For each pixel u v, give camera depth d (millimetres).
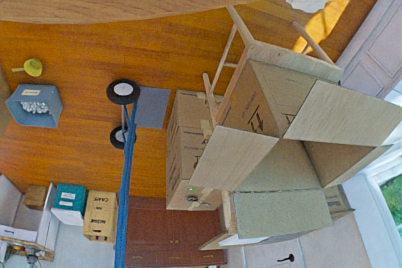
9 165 1884
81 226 2486
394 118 455
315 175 795
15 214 2268
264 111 526
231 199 2539
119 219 763
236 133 451
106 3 222
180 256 2210
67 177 2111
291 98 558
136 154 1828
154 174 2128
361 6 896
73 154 1775
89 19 234
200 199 1108
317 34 1046
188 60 1154
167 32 1015
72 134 1561
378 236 804
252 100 596
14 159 1797
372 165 981
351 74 1085
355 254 880
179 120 1140
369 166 988
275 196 693
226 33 1040
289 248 1413
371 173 1006
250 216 629
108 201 2344
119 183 2255
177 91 1290
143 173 2100
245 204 651
